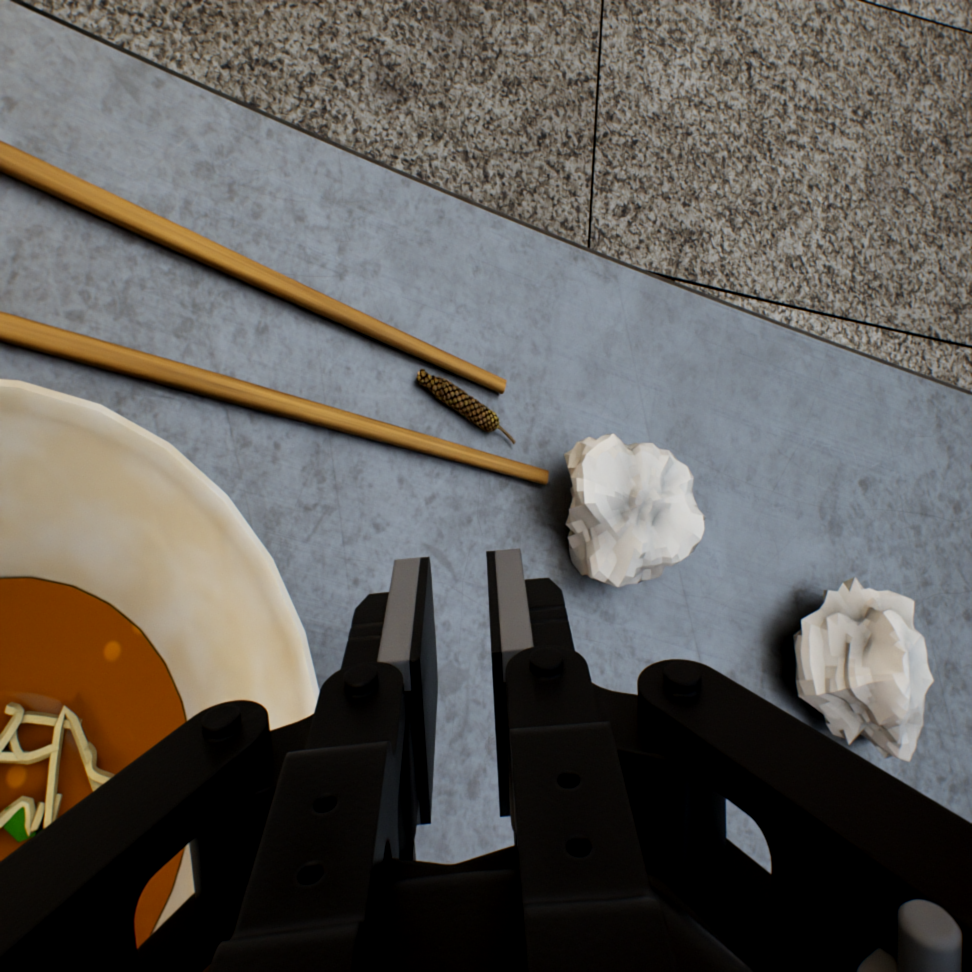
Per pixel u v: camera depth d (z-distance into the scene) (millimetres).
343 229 303
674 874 121
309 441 290
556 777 97
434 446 297
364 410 297
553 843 89
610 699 129
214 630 236
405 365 303
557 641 144
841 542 347
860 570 348
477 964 86
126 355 271
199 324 284
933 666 352
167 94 291
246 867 119
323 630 284
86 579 246
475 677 297
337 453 292
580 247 331
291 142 301
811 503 345
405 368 303
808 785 103
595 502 289
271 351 290
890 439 360
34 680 243
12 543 236
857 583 329
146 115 288
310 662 216
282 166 299
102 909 101
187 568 232
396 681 127
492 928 89
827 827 97
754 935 114
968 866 92
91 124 283
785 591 337
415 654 135
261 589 220
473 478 305
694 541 299
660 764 118
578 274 328
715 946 87
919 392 367
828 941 100
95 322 275
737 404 341
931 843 95
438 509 300
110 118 285
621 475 294
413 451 300
